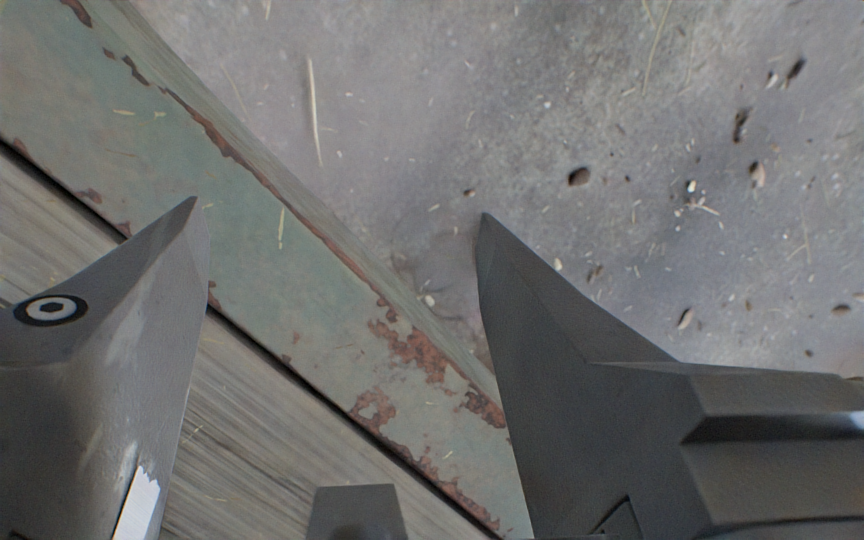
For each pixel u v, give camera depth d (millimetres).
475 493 248
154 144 171
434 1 887
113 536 82
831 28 1002
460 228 1045
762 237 1142
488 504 252
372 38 895
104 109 166
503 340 111
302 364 209
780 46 996
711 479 60
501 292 108
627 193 1063
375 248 1042
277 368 212
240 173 178
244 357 205
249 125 924
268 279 194
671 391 63
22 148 169
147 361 87
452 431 232
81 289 78
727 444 63
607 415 77
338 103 928
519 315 101
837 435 66
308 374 211
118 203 177
